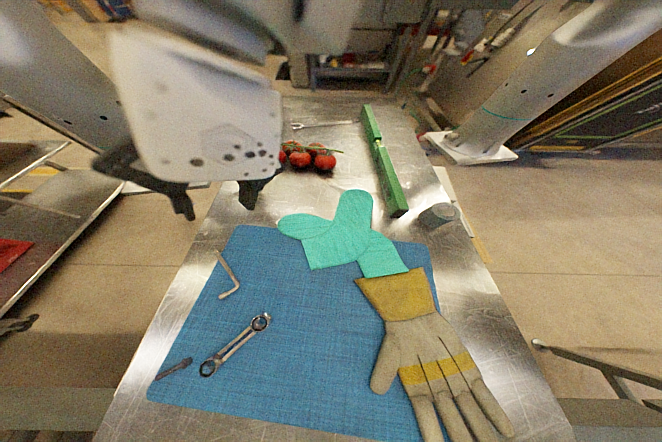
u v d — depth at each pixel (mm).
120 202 1319
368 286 283
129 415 207
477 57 1258
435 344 233
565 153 1742
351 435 200
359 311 272
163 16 77
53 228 1027
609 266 1069
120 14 5593
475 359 241
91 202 1143
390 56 2399
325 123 599
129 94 87
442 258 327
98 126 271
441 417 203
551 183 1489
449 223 373
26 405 400
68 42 219
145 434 199
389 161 422
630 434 369
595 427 374
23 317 882
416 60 3528
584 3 1009
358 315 269
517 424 207
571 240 1171
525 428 205
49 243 971
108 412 209
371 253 321
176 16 77
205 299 280
